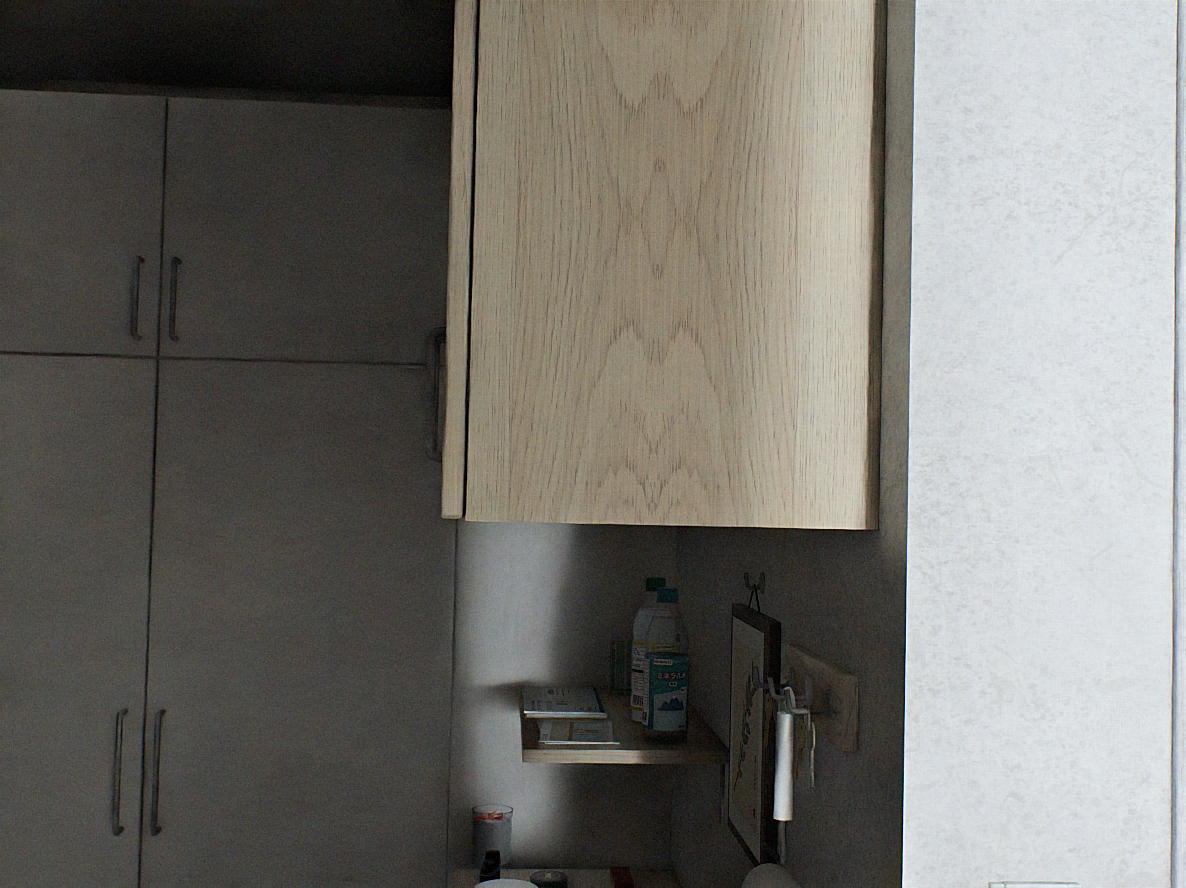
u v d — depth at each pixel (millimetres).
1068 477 956
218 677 2156
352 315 2193
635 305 1010
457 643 2186
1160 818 952
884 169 1028
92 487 2152
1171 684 956
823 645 1186
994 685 946
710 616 1840
